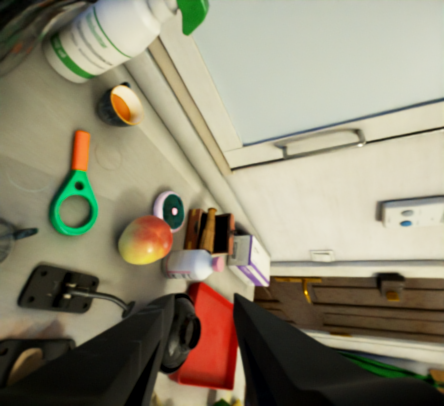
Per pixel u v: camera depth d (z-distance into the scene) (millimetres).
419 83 388
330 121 466
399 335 1386
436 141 473
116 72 435
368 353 1836
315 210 699
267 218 774
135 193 428
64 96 337
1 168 258
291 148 520
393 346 1492
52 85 324
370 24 344
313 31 363
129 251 345
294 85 428
